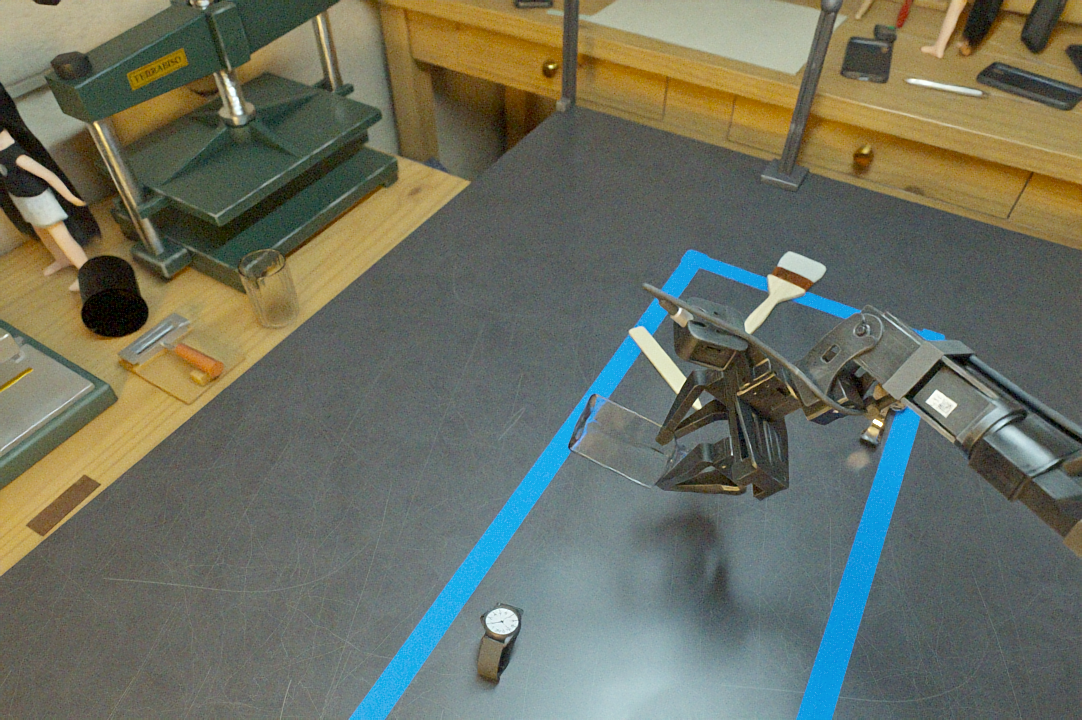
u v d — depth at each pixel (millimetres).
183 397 981
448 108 2103
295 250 1206
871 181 1331
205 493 763
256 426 823
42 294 1132
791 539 726
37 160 1052
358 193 1255
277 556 713
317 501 756
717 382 631
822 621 668
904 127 1207
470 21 1524
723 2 1504
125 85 960
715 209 1108
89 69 930
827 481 773
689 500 757
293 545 721
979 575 699
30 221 1071
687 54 1344
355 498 758
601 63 1466
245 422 827
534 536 728
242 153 1149
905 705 618
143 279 1156
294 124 1210
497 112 2335
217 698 622
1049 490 428
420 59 1708
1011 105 1213
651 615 672
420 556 713
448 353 901
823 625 666
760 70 1300
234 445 805
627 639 657
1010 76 1278
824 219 1091
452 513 746
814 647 652
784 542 723
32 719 611
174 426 954
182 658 645
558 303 964
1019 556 713
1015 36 1398
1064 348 907
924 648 651
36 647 652
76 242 1163
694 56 1339
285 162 1131
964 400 477
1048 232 1227
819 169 1367
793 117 1087
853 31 1413
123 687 629
